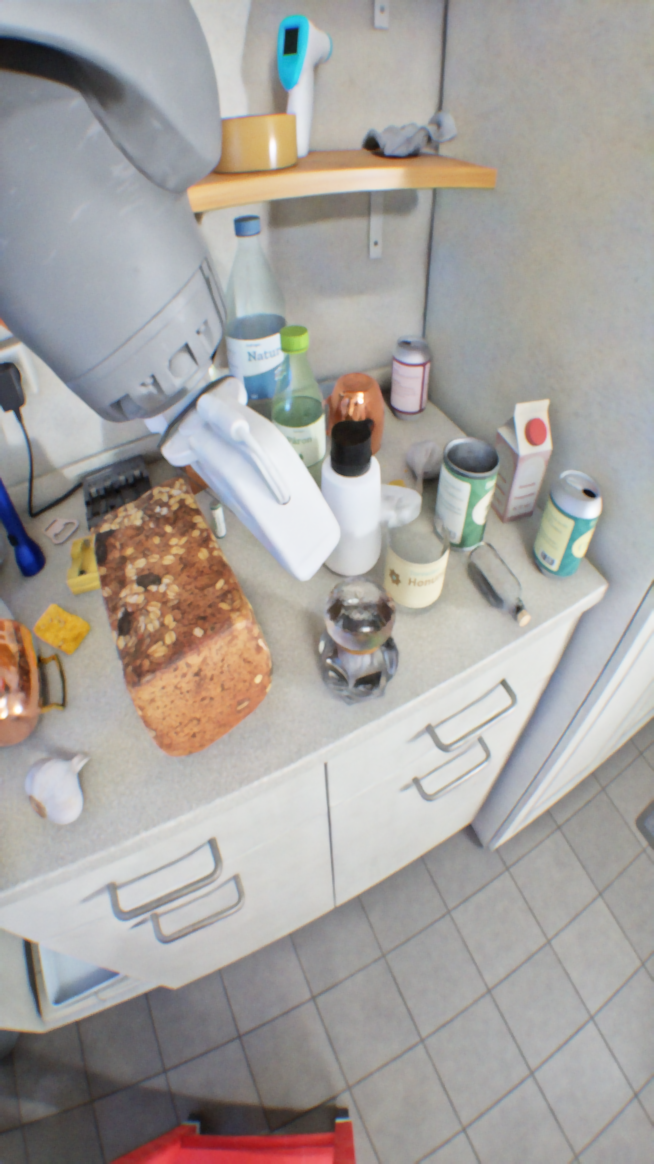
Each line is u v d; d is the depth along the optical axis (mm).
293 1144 661
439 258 741
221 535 630
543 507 695
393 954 1048
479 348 724
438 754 685
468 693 596
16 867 363
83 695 481
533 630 540
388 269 757
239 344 590
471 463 611
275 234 641
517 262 592
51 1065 834
